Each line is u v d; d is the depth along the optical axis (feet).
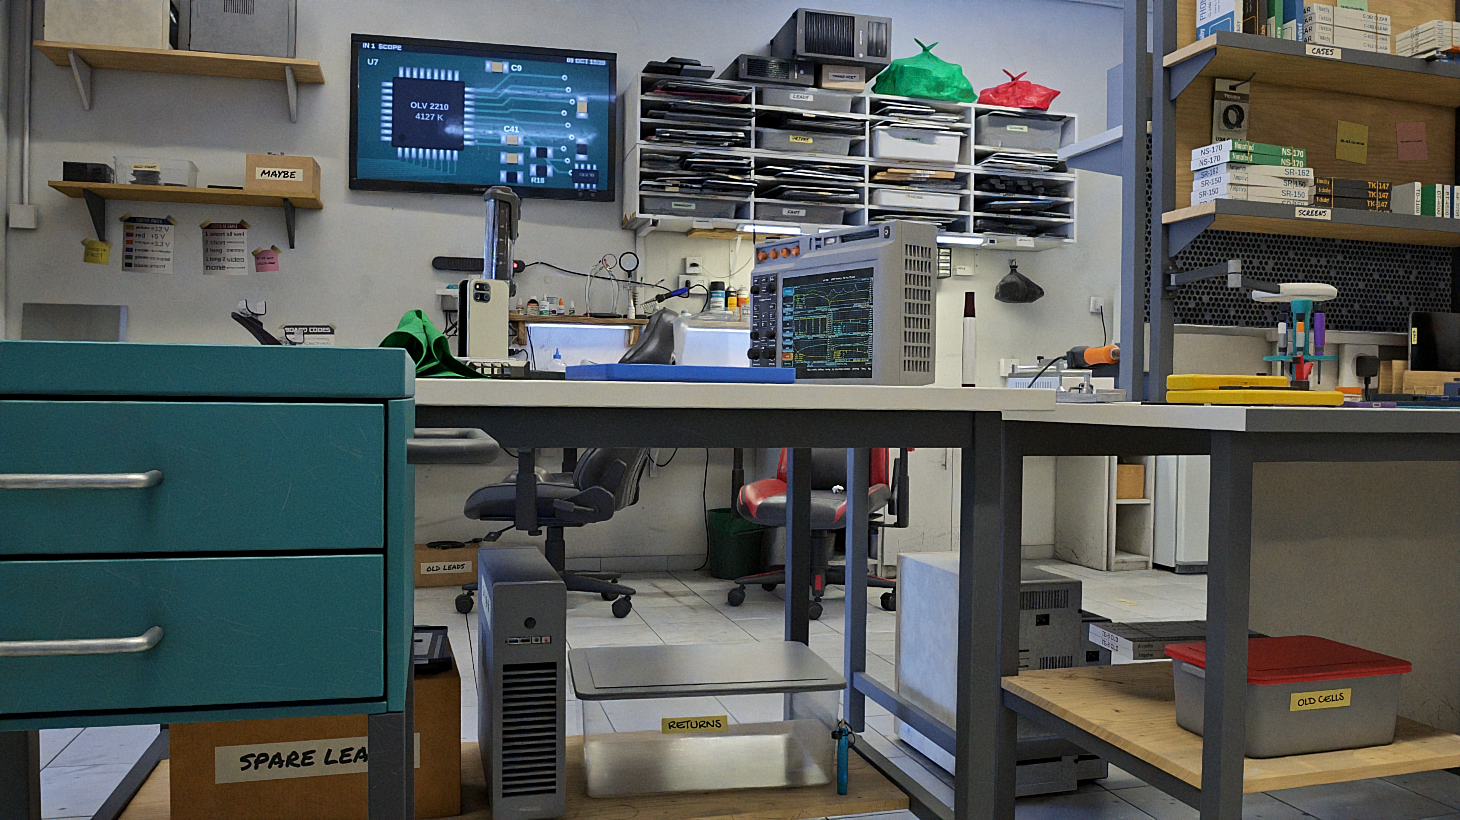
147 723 2.341
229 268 14.380
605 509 12.025
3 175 13.528
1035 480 17.640
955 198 15.898
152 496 2.330
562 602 4.953
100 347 2.302
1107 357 7.071
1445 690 6.894
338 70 14.694
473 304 5.292
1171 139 6.308
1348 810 6.755
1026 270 17.520
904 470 13.081
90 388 2.299
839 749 5.379
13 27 13.622
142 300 14.108
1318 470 6.579
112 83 13.951
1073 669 6.167
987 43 17.259
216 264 14.336
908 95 15.671
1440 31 6.380
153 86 14.084
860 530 8.076
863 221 15.620
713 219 14.986
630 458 12.421
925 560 7.842
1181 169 6.418
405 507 2.537
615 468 12.103
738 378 4.501
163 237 14.155
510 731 4.938
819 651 11.043
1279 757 4.629
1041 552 17.661
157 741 5.930
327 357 2.427
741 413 4.457
